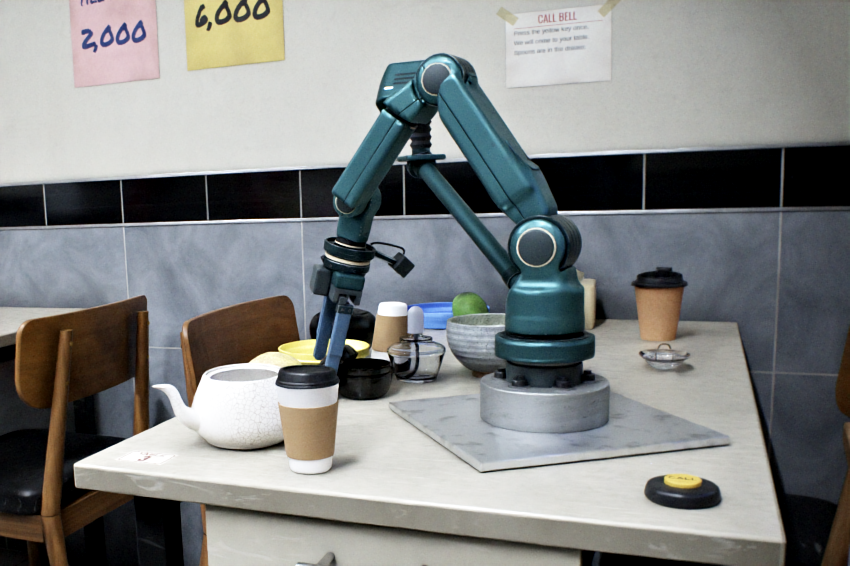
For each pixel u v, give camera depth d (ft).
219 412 3.349
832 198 5.502
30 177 8.128
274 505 2.994
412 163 4.624
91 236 7.917
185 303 7.621
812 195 5.546
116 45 7.519
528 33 6.129
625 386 4.171
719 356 4.757
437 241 6.620
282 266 7.183
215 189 7.323
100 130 7.729
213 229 7.391
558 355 3.327
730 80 5.659
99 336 6.438
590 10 5.937
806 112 5.507
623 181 6.011
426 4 6.393
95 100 7.701
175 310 7.674
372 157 3.672
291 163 7.034
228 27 7.063
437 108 3.646
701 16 5.667
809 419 5.760
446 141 6.497
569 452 3.080
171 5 7.247
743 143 5.688
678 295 5.185
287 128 7.000
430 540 2.824
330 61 6.764
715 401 3.819
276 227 7.150
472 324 4.703
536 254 3.341
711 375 4.316
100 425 8.217
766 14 5.509
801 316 5.685
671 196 5.899
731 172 5.722
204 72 7.221
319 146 6.913
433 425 3.508
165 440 3.595
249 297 7.354
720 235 5.811
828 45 5.394
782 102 5.554
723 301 5.868
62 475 6.165
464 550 2.781
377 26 6.569
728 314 5.868
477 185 6.429
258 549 3.099
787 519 4.892
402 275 4.109
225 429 3.339
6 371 8.592
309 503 2.937
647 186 5.952
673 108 5.829
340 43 6.708
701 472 2.916
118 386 8.059
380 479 3.003
